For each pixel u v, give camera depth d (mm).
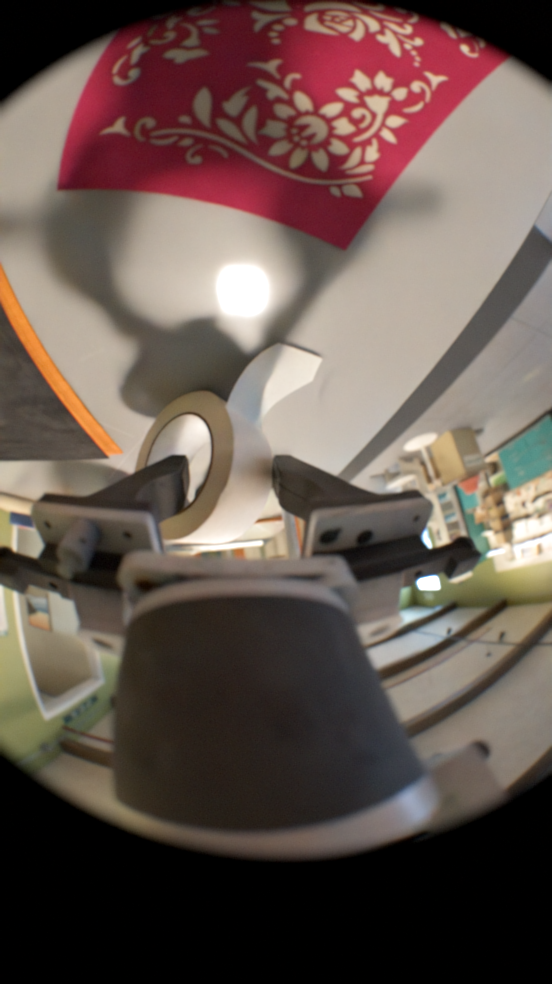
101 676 1891
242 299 108
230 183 62
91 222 58
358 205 74
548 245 663
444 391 1802
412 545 78
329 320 126
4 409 119
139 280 87
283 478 125
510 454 3389
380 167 59
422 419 2180
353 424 232
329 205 73
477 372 1635
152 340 117
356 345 145
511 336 1298
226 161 54
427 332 141
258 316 118
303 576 54
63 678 1615
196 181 58
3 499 251
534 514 3157
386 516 76
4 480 220
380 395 196
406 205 73
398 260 98
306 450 265
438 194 67
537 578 2810
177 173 54
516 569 3332
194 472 272
